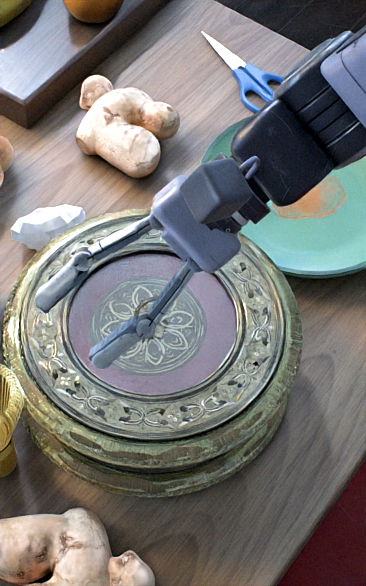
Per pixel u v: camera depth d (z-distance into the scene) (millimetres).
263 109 503
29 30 952
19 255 795
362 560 815
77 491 676
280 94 504
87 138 839
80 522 629
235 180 444
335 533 828
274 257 782
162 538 659
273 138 499
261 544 659
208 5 992
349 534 828
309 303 778
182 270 542
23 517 632
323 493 682
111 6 930
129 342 550
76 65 893
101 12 931
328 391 731
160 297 546
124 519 665
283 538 662
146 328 546
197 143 876
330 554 817
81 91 873
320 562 812
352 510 841
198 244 523
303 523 669
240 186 444
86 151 850
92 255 535
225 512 671
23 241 776
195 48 952
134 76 925
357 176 854
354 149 497
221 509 673
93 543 617
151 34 962
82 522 629
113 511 669
